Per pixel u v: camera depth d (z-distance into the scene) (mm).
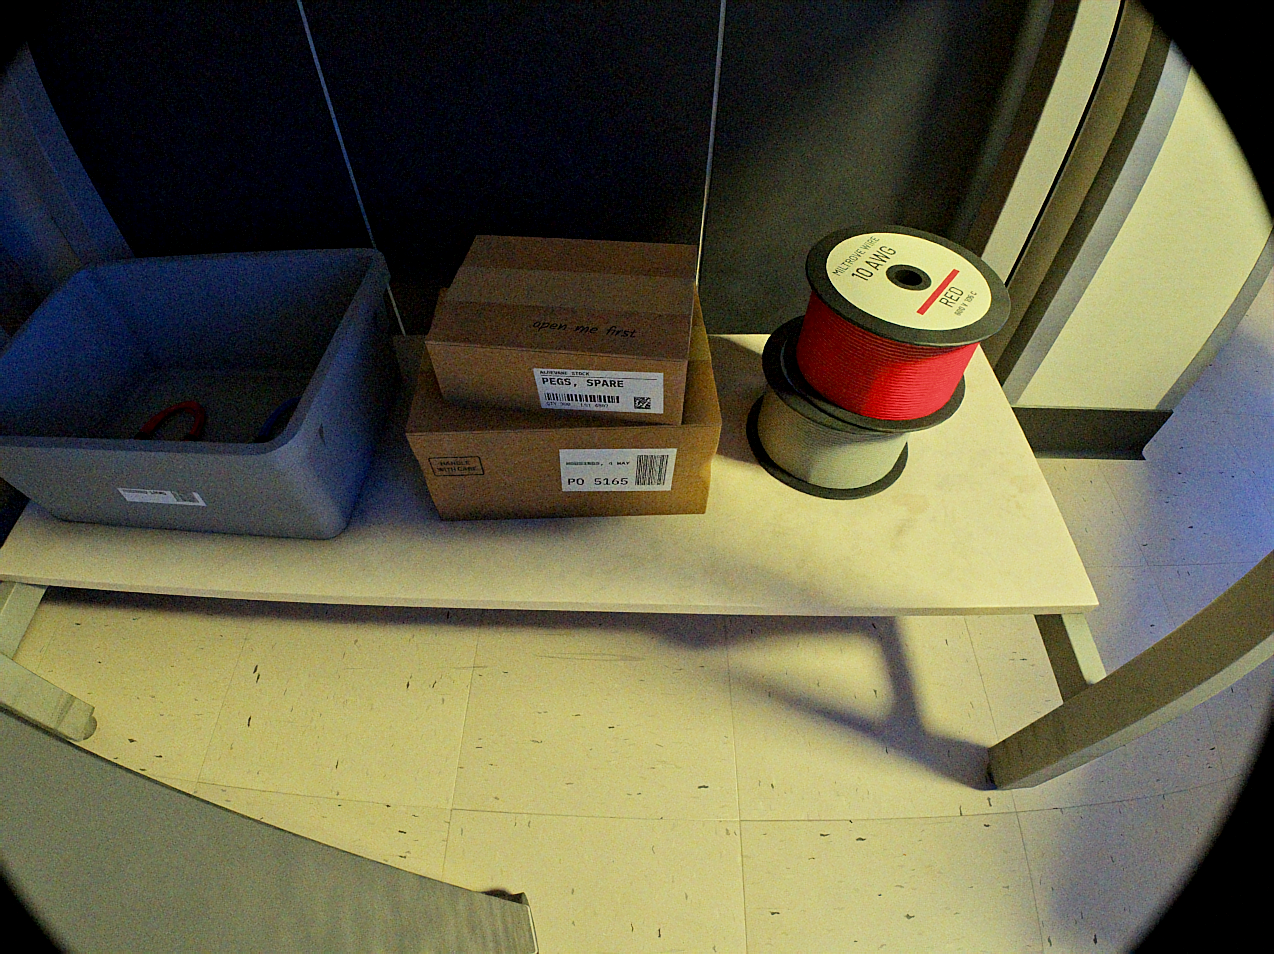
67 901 70
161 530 612
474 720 703
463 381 498
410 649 758
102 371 686
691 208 732
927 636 742
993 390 693
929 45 569
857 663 726
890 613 544
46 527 619
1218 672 348
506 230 765
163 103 636
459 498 578
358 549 591
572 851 616
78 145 668
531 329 473
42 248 788
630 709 705
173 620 789
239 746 686
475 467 542
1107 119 574
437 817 639
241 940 110
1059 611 535
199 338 716
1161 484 865
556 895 590
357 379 597
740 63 600
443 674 737
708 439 515
